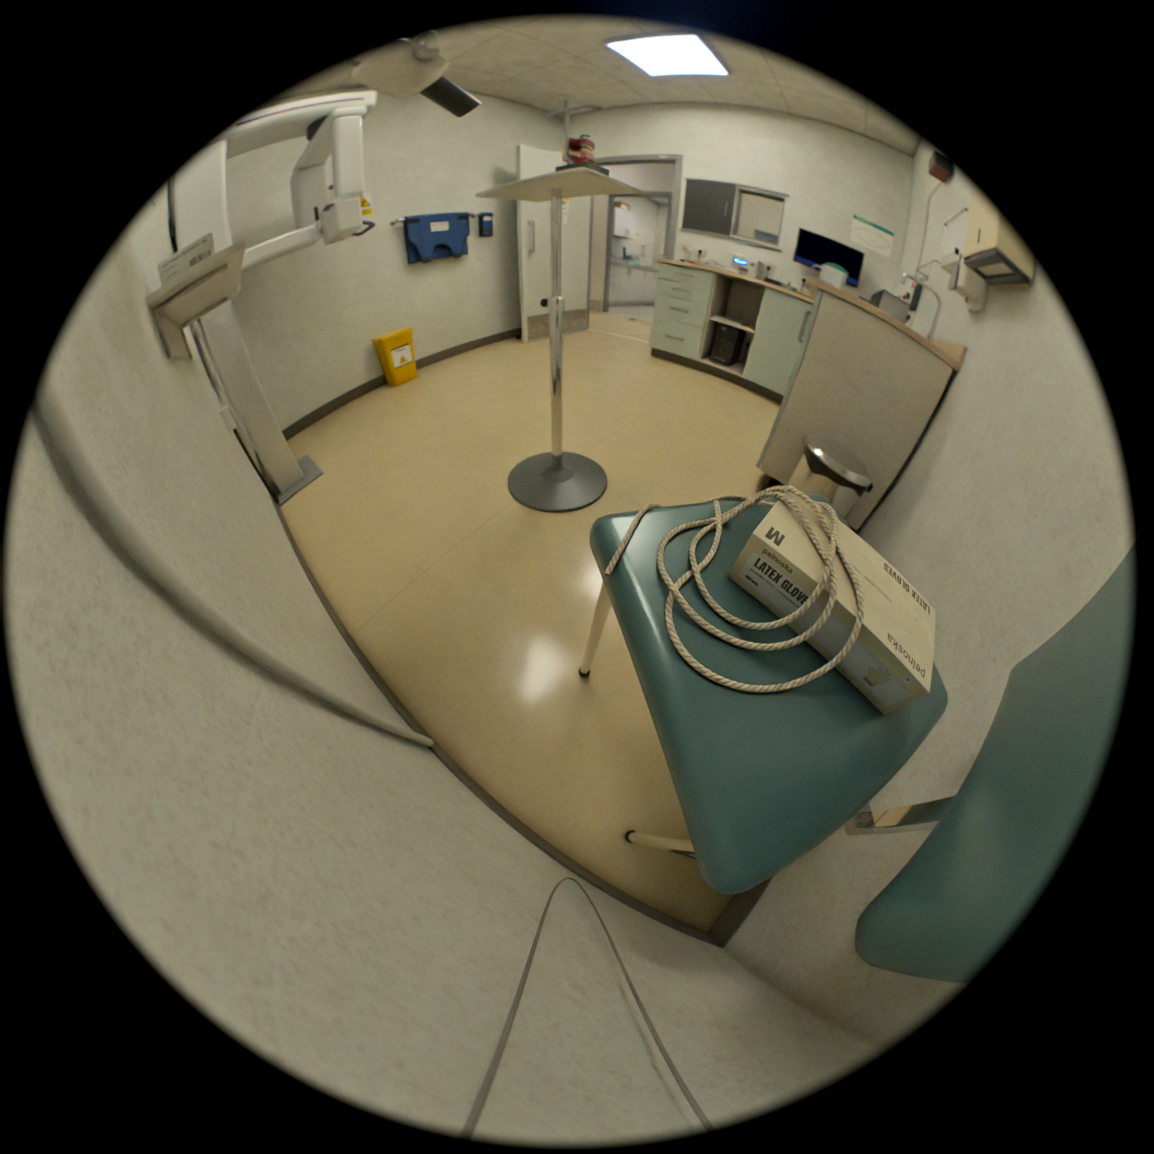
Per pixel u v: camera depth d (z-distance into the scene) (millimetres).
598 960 155
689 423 1532
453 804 370
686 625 276
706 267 1445
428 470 1241
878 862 195
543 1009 68
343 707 306
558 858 450
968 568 298
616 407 1599
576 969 128
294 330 1174
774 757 203
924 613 204
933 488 488
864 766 184
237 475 546
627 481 1193
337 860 104
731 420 1613
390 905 101
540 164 1100
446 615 844
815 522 270
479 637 809
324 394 1665
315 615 571
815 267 1138
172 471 163
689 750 217
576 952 157
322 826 120
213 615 140
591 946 180
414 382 1968
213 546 225
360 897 90
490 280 2058
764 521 266
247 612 238
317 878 78
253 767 104
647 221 4021
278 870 62
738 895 413
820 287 512
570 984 104
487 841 326
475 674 750
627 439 1387
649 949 218
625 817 562
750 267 1374
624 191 377
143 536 75
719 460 1326
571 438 1378
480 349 2440
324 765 184
